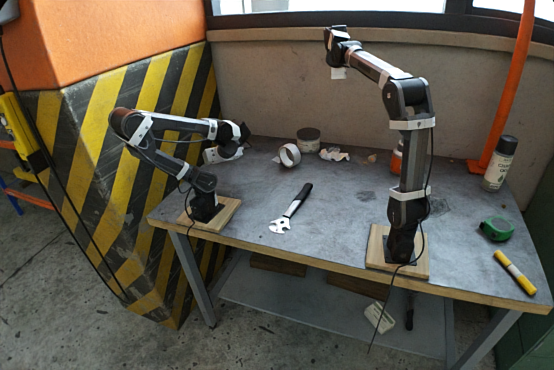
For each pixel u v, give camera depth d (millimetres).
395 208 666
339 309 1300
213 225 875
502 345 1109
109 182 906
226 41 1227
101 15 757
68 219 1126
